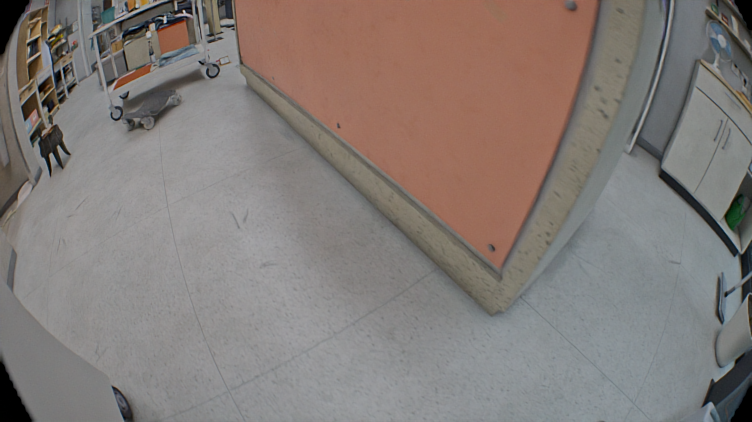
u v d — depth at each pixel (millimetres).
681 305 718
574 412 541
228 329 709
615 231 1014
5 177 779
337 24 745
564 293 819
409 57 600
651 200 1183
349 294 819
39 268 674
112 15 1284
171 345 642
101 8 4490
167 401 520
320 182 1150
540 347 697
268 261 882
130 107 1820
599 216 1075
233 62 2356
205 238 927
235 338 693
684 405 408
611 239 982
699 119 921
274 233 962
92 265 772
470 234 689
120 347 589
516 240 591
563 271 880
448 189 689
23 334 149
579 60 325
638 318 720
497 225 606
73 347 515
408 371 666
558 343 700
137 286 755
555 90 381
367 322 761
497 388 624
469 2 419
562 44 334
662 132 1431
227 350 665
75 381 264
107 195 1057
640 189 1244
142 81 1652
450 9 457
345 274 866
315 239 953
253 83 1649
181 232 937
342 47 777
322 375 648
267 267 866
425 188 758
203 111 1621
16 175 923
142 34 2489
